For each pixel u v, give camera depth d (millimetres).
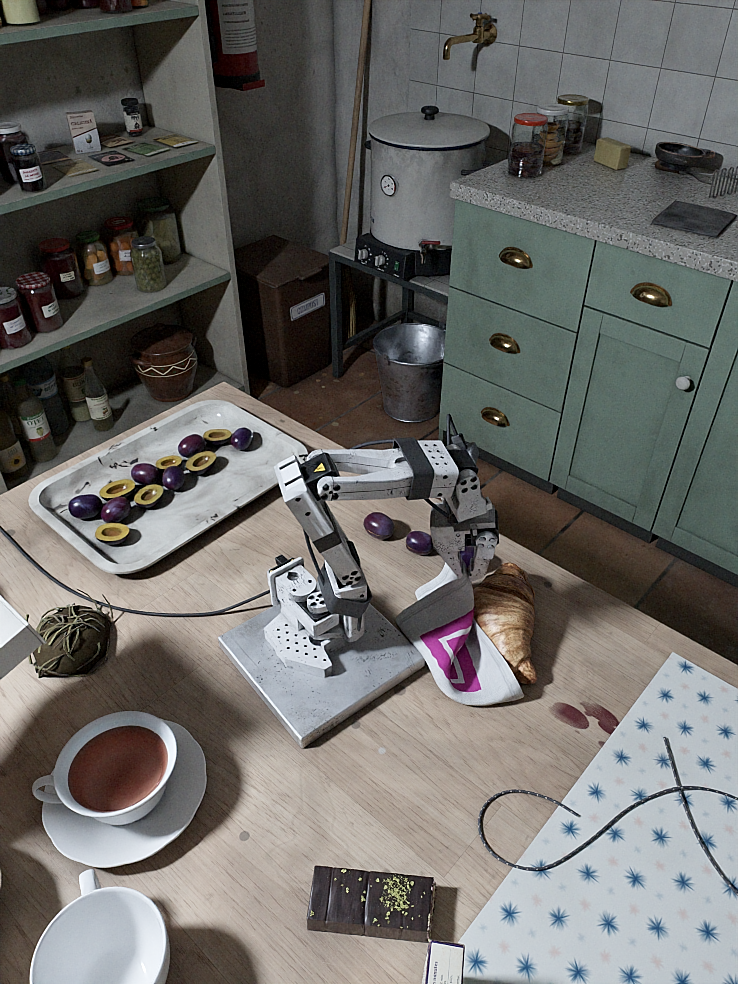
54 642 836
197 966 621
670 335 1814
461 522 773
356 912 633
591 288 1888
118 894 602
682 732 783
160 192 2476
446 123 2256
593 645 873
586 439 2133
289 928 643
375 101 2739
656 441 1983
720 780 743
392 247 2395
